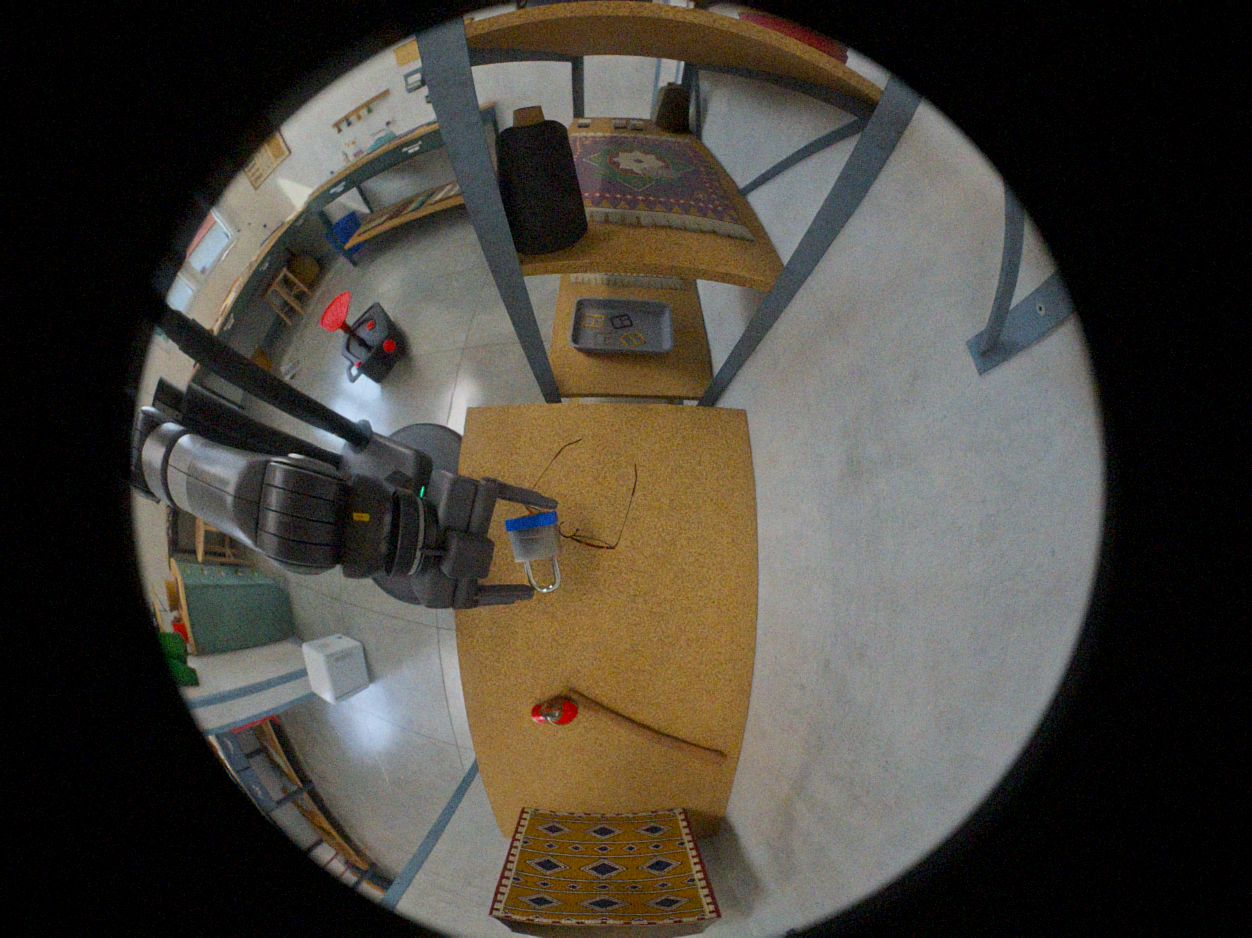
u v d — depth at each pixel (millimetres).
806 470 294
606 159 318
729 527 407
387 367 1072
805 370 283
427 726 800
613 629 374
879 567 176
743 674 363
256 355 984
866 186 101
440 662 877
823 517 261
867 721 134
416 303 1198
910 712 95
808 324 262
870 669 156
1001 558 61
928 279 94
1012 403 53
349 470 528
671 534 403
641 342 588
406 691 830
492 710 337
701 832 278
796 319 283
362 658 812
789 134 148
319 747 613
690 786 314
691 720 346
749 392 433
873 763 100
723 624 379
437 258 1278
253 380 200
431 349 1135
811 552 278
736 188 320
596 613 377
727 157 320
